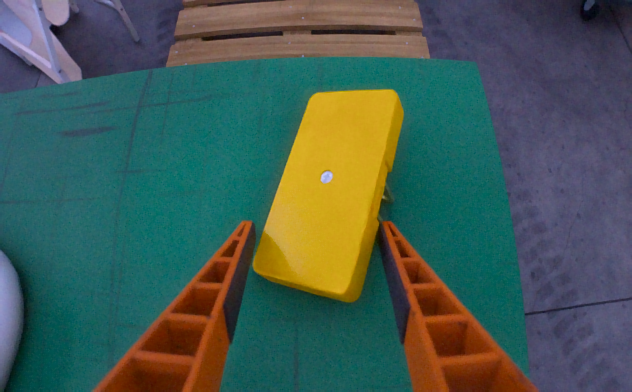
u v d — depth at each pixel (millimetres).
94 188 163
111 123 175
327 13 1059
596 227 972
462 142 168
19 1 834
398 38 1023
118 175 165
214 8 1080
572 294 909
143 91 181
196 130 172
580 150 1061
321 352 139
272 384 135
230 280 105
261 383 135
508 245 151
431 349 78
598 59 1199
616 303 892
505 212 156
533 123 1094
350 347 140
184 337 90
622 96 1141
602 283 914
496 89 1137
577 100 1129
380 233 138
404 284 103
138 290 147
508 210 157
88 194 163
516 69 1168
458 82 180
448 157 166
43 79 1201
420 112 174
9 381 133
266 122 173
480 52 1190
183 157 168
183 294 97
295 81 180
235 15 1065
